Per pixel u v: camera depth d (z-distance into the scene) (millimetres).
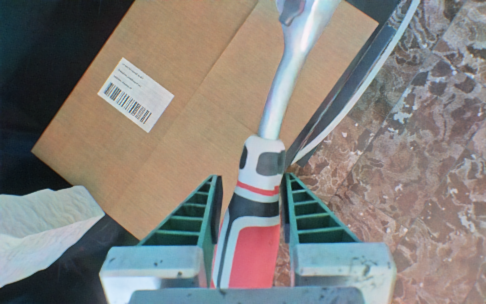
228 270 169
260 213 167
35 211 382
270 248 170
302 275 120
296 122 457
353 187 1112
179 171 472
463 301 1062
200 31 476
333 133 1125
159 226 147
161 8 484
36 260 437
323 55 456
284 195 170
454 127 1084
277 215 173
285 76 169
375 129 1111
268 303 109
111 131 485
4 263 368
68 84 500
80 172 488
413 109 1100
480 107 1078
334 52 455
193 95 474
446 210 1078
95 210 467
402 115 1103
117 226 483
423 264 1079
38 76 505
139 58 485
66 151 492
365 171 1109
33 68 507
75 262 488
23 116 506
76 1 503
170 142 475
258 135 171
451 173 1080
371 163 1108
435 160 1087
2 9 516
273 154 166
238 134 465
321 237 142
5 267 381
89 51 498
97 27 498
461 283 1065
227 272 170
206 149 469
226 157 466
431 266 1076
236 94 467
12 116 508
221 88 470
